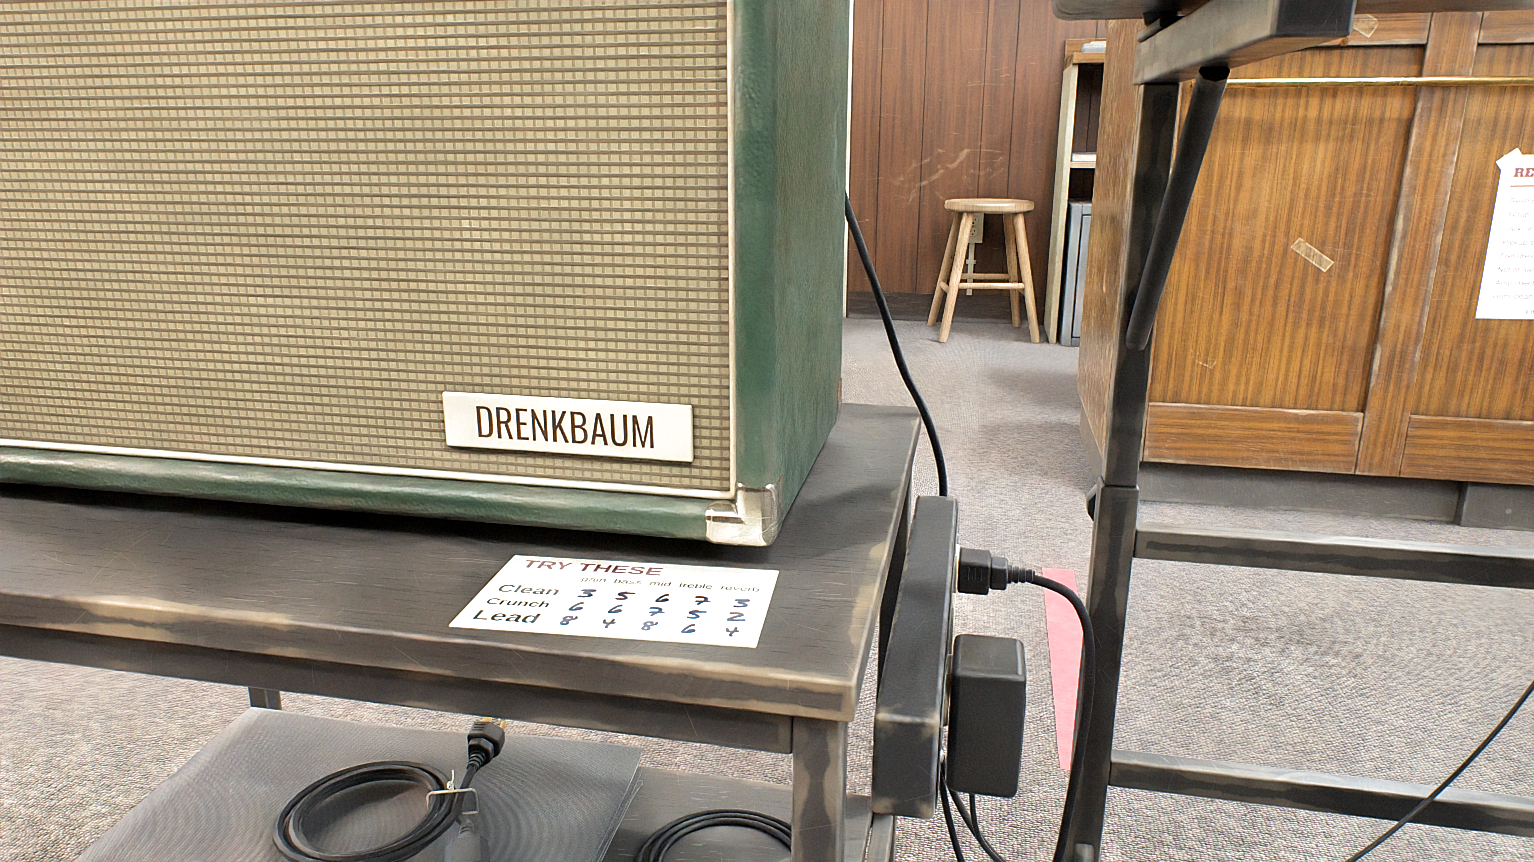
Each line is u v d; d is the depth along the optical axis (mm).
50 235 531
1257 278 1747
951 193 3653
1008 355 3195
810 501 578
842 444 684
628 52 444
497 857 730
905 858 971
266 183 497
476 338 496
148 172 509
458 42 458
